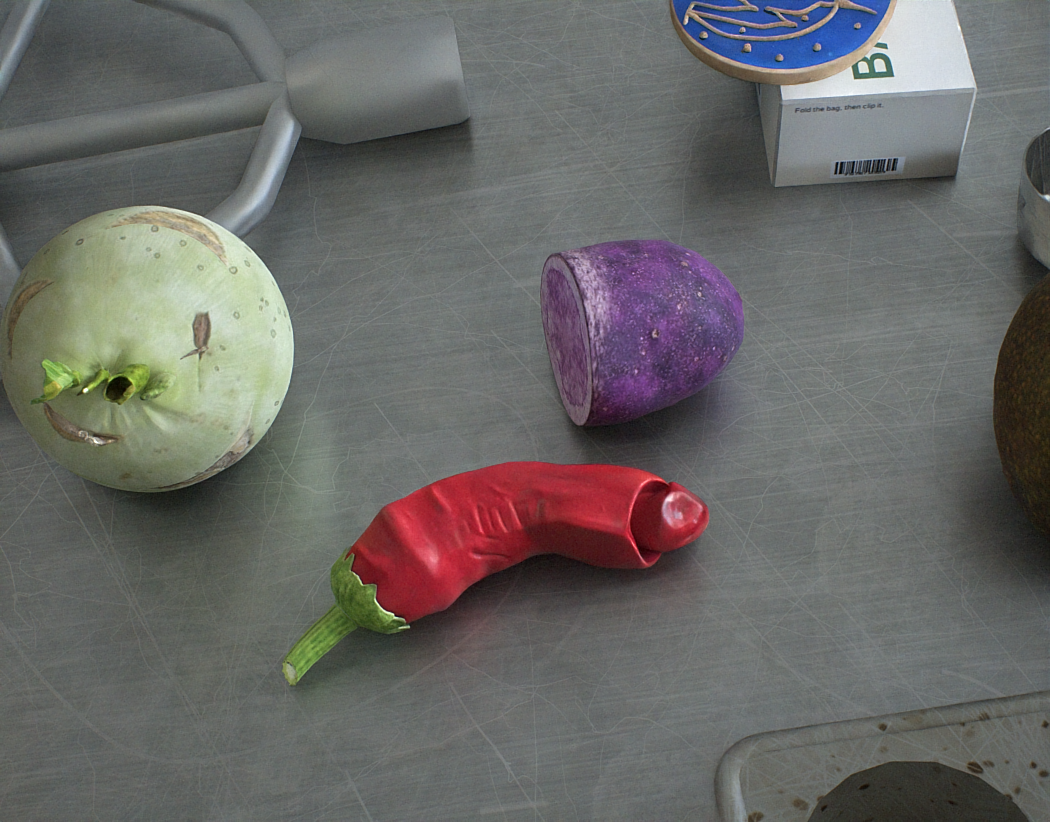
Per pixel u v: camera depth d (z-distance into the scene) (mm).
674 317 511
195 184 619
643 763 471
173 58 662
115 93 652
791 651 489
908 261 574
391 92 594
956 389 541
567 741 477
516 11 665
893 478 522
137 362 481
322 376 561
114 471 498
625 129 621
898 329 557
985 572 500
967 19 644
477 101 635
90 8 683
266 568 518
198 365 487
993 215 584
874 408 538
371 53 593
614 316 506
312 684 493
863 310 563
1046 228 544
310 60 597
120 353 481
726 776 432
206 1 638
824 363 550
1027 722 436
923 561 504
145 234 491
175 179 621
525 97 635
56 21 680
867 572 503
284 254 595
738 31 573
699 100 628
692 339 513
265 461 542
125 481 503
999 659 483
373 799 470
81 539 529
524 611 503
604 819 462
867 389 543
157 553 524
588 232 592
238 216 576
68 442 492
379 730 483
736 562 508
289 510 530
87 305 480
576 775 470
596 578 508
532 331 567
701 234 588
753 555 509
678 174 606
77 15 681
